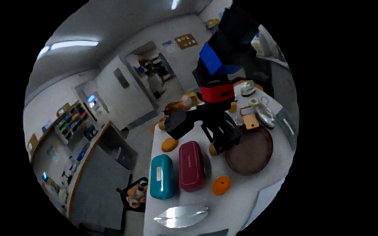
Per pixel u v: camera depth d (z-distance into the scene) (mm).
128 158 1847
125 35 1934
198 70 150
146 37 2210
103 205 646
